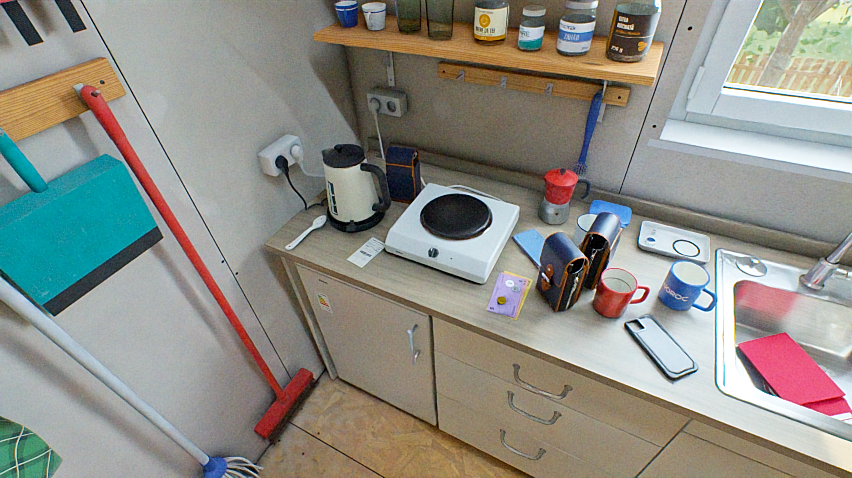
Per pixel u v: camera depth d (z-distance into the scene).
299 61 1.198
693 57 1.037
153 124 0.878
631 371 0.859
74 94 0.722
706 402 0.804
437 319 1.050
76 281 0.784
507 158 1.337
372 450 1.595
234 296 1.231
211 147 1.019
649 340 0.898
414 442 1.610
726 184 1.074
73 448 0.922
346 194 1.149
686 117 1.130
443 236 1.084
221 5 0.938
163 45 0.851
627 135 1.112
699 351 0.885
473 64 1.188
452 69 1.207
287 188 1.304
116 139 0.766
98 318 0.890
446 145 1.419
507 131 1.274
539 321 0.961
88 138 0.778
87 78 0.732
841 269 0.953
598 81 1.060
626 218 1.138
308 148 1.339
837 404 0.883
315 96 1.299
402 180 1.240
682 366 0.850
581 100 1.110
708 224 1.137
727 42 0.969
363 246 1.176
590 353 0.894
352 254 1.154
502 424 1.262
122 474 1.056
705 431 0.839
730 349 0.882
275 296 1.402
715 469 0.904
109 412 0.975
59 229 0.717
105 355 0.927
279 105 1.177
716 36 0.972
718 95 1.046
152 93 0.858
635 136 1.104
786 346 0.995
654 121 1.058
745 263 1.048
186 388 1.166
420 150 1.455
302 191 1.373
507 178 1.354
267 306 1.379
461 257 1.041
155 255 0.967
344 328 1.422
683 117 1.133
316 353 1.751
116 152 0.828
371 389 1.687
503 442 1.260
